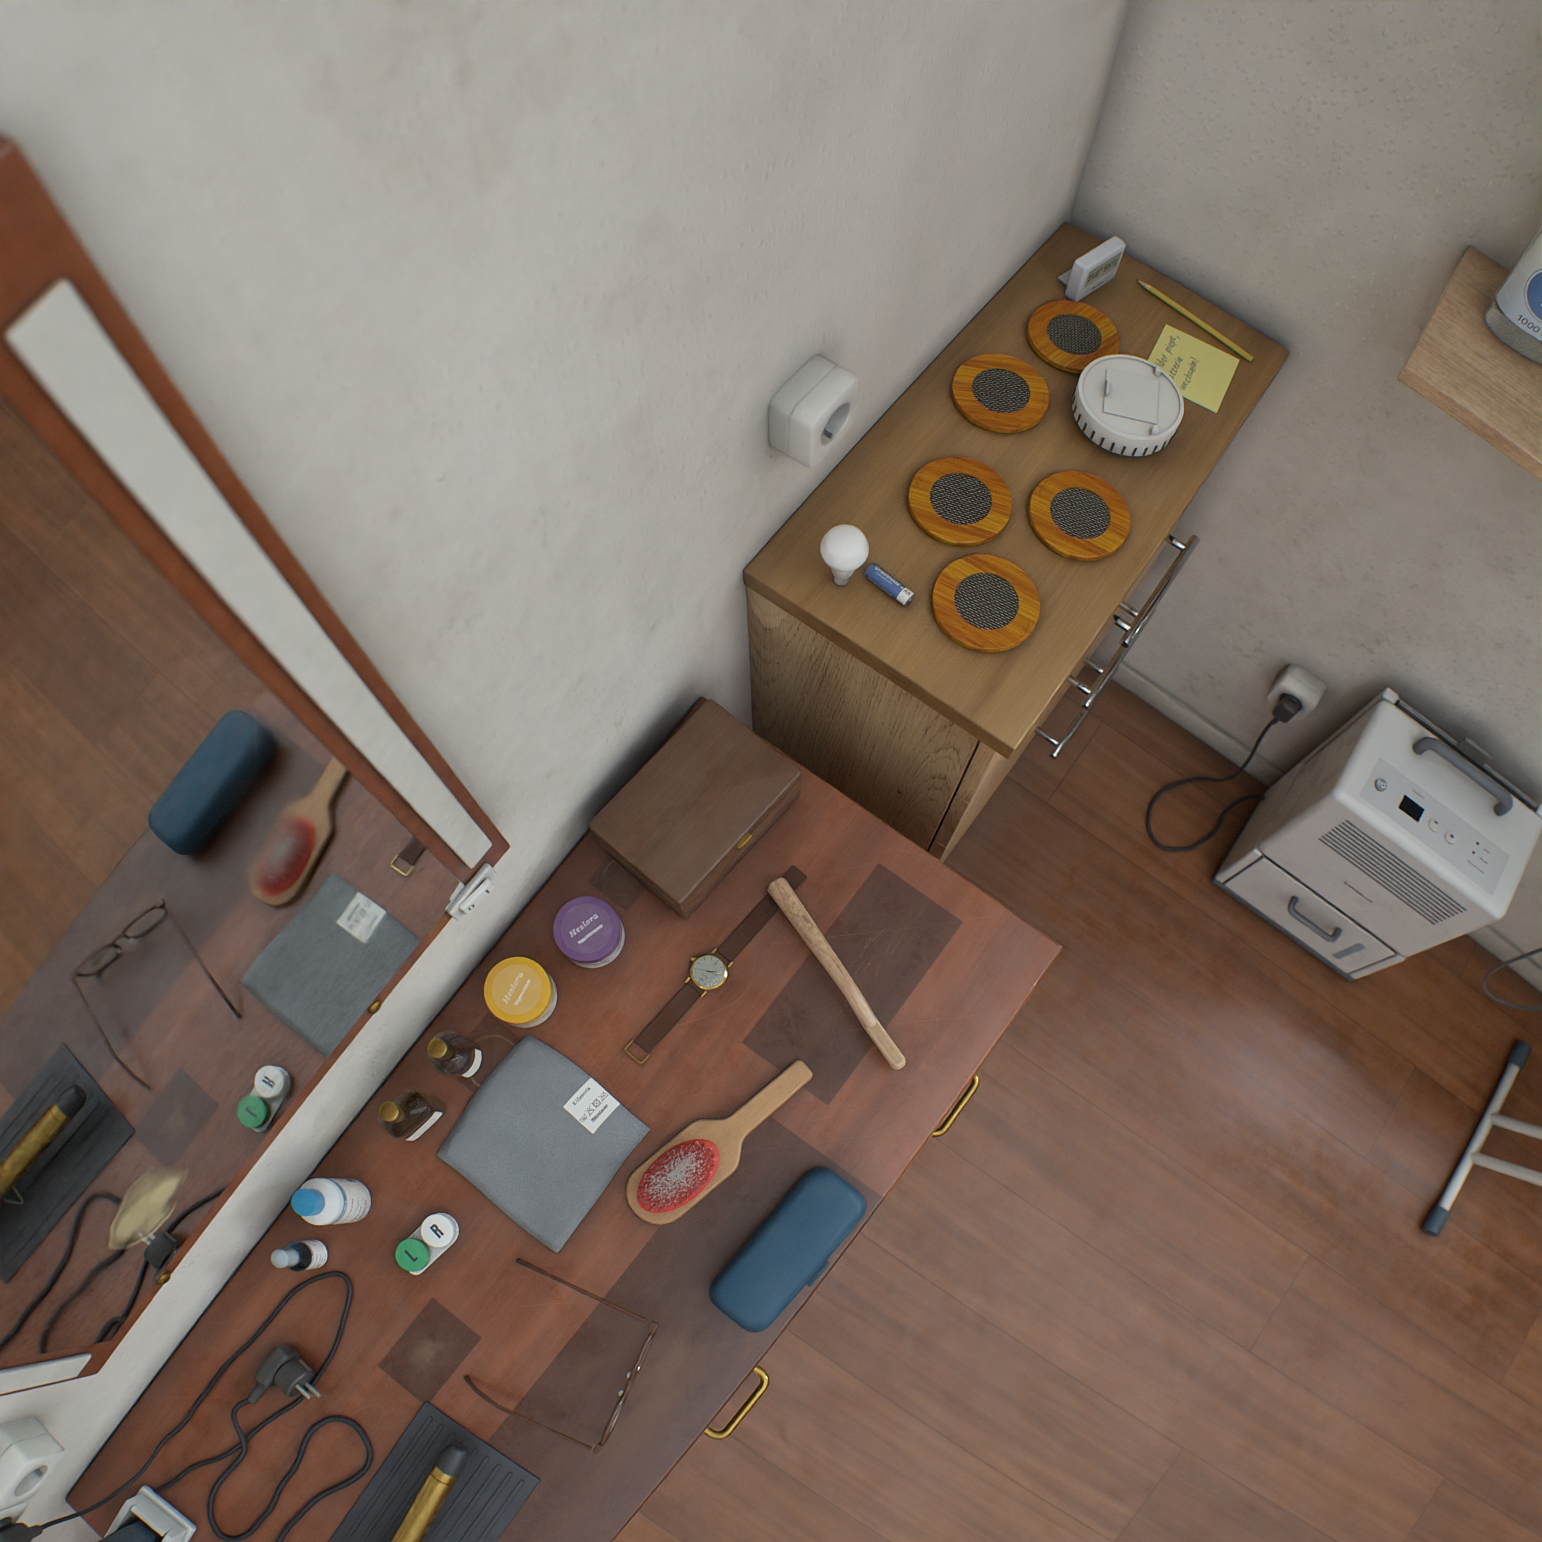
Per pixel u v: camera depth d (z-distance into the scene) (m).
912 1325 1.682
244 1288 0.997
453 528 0.620
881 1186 1.039
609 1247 1.019
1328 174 0.957
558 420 0.641
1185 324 1.170
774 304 0.772
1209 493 1.473
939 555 1.071
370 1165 1.038
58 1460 0.754
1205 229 1.117
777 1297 0.964
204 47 0.296
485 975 1.097
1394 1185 1.739
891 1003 1.092
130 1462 0.934
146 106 0.294
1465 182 0.860
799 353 0.862
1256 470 1.377
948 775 1.173
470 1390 0.974
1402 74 0.812
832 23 0.584
